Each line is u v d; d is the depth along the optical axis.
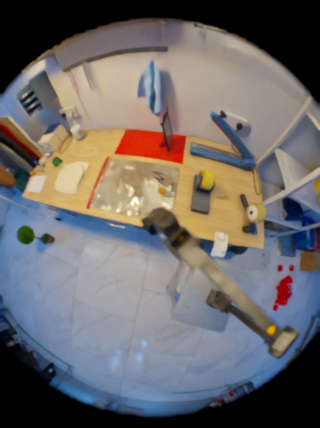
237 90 0.368
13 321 0.871
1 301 0.917
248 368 0.710
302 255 1.143
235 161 0.657
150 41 0.206
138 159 0.709
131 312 1.119
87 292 1.171
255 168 0.694
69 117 0.671
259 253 1.245
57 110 0.607
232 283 0.233
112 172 0.688
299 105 0.199
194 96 0.494
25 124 0.648
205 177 0.523
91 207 0.633
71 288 1.176
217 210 0.617
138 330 1.059
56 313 1.069
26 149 0.680
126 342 1.010
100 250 1.298
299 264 1.146
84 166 0.698
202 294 0.628
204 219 0.606
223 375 0.747
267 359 0.687
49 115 0.637
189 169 0.684
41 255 1.273
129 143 0.747
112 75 0.409
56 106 0.566
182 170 0.683
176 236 0.321
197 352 0.948
